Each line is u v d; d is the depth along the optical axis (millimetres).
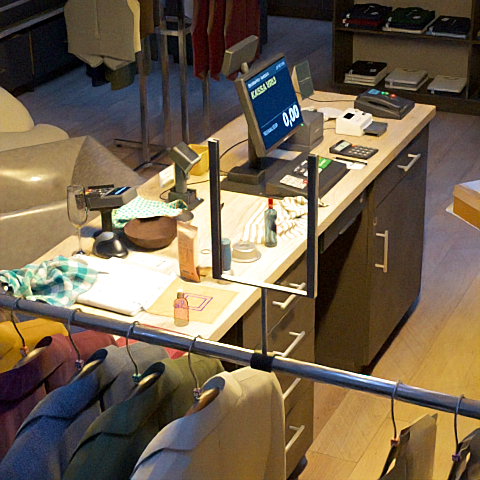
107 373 1886
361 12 7566
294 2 9681
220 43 6064
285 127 3959
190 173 4074
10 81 7786
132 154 6940
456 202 6023
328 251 4391
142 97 6524
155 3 6091
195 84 8160
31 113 7664
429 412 4396
